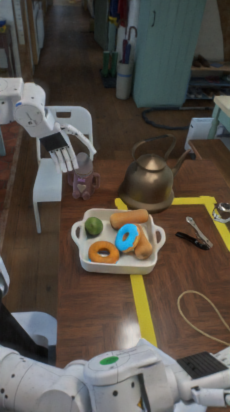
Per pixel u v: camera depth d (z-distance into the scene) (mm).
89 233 954
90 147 889
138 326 765
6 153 2790
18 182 2473
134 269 855
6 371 461
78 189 1114
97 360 446
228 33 3726
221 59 3943
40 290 1729
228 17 3602
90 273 879
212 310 811
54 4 9407
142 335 747
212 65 3748
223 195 1198
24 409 434
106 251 932
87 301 810
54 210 2244
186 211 1111
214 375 417
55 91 3996
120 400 393
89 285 848
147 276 883
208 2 3470
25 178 2519
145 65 3378
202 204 1147
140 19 3399
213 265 928
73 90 4058
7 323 799
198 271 907
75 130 871
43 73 4505
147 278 878
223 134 2497
